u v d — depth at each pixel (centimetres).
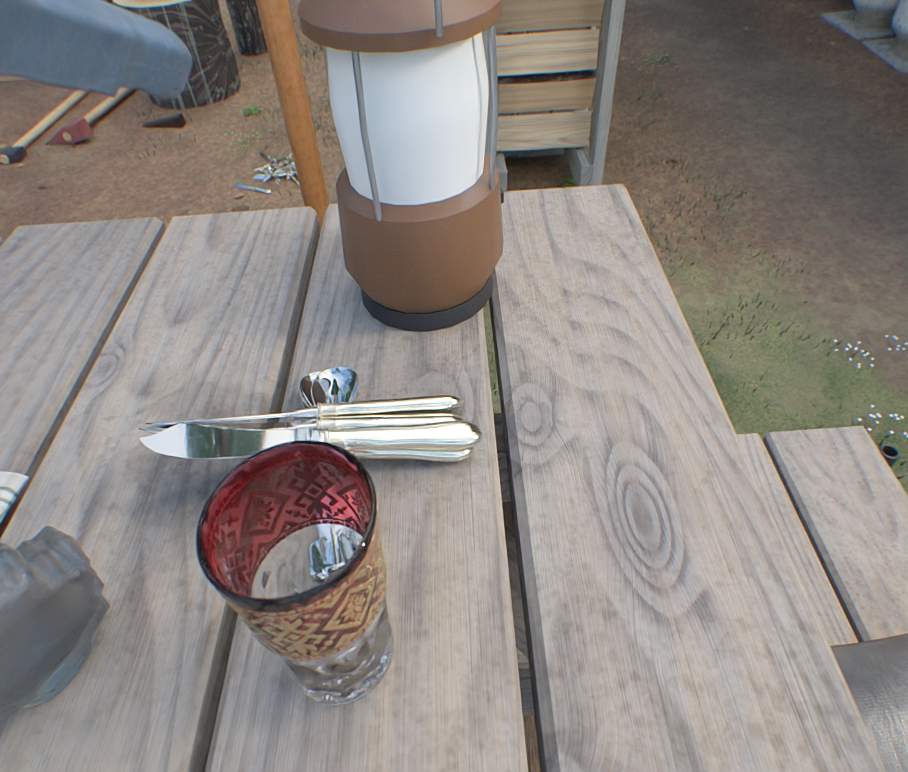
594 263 44.4
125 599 28.3
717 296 166.6
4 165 241.8
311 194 79.6
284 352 40.5
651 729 23.7
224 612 28.4
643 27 318.3
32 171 237.3
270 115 263.7
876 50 278.1
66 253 48.8
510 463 34.0
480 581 28.2
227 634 28.6
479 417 34.9
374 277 37.2
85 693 25.5
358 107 29.9
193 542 30.2
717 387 143.9
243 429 29.5
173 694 25.4
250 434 29.4
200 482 32.7
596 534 29.6
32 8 13.3
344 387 35.4
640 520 30.0
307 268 48.0
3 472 32.8
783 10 325.0
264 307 42.7
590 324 39.9
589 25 176.6
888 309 159.9
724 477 31.4
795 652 25.4
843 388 142.0
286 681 25.6
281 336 40.9
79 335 41.7
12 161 242.5
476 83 31.8
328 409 32.1
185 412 36.2
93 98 286.0
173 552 29.9
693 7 336.3
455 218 34.7
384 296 38.0
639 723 23.9
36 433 36.0
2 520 32.6
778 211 194.0
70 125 246.9
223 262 46.7
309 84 286.1
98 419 36.2
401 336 40.0
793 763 22.7
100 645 26.9
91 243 49.6
